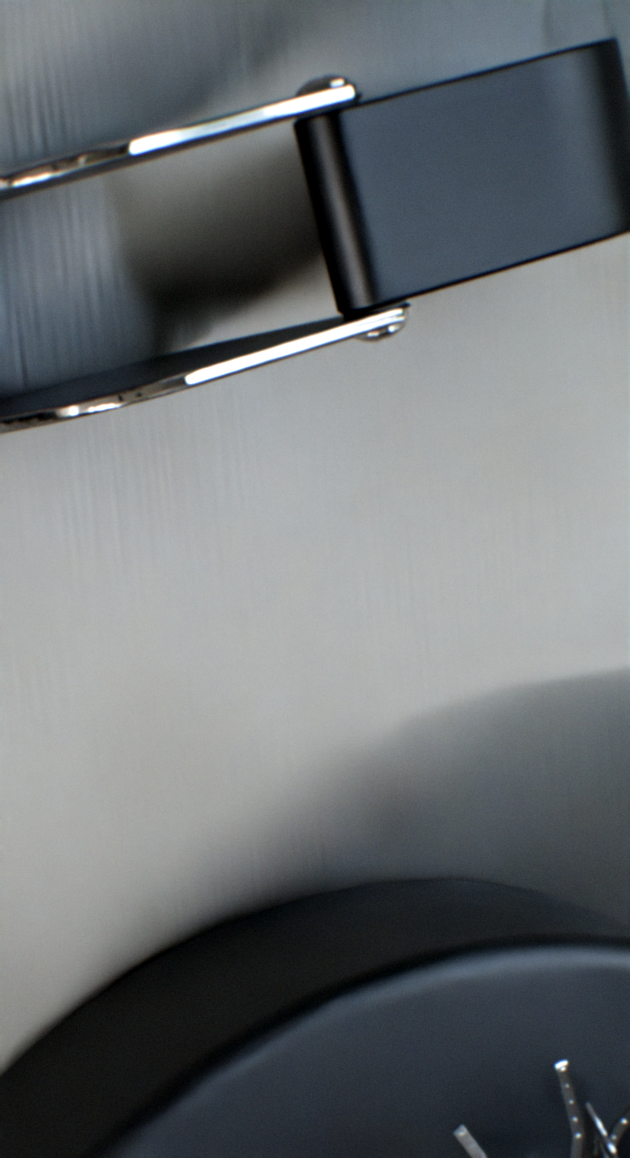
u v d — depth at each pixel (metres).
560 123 0.158
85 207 0.170
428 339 0.184
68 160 0.144
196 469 0.177
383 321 0.155
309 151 0.153
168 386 0.149
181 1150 0.158
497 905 0.180
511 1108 0.169
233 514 0.179
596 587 0.194
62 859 0.178
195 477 0.177
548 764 0.195
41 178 0.145
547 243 0.159
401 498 0.185
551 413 0.190
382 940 0.170
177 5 0.171
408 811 0.190
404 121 0.153
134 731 0.179
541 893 0.193
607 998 0.171
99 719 0.177
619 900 0.200
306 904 0.183
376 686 0.187
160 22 0.170
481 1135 0.168
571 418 0.190
